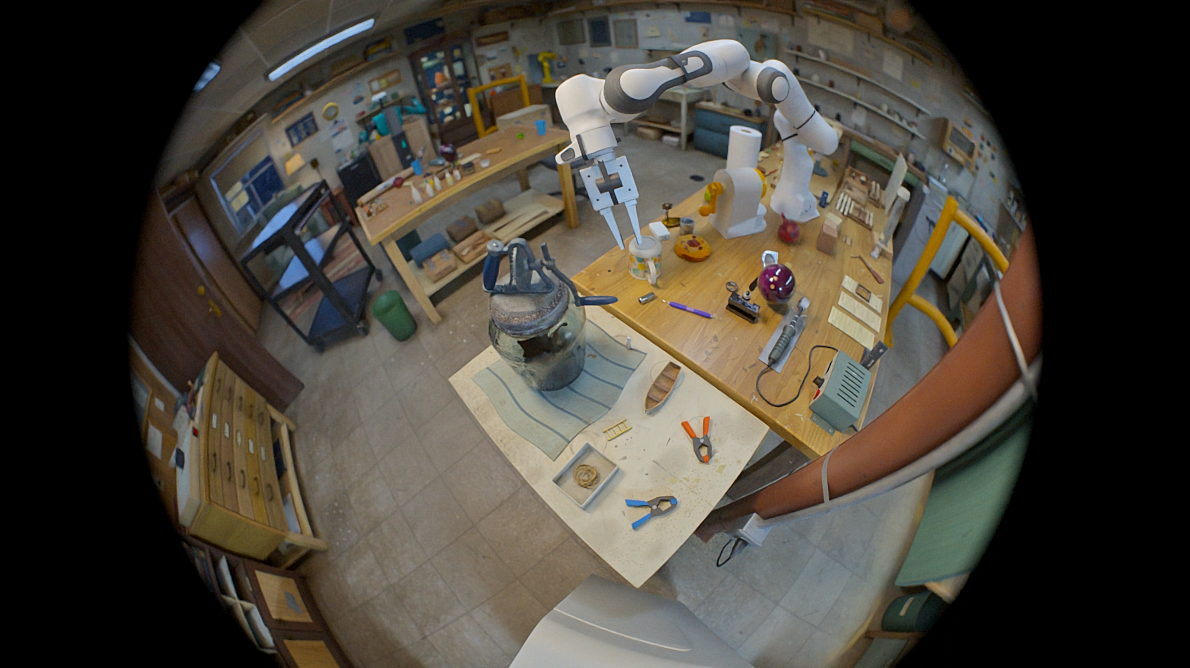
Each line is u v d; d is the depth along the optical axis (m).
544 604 0.899
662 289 0.767
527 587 0.951
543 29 3.492
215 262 1.617
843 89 1.645
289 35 0.625
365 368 1.746
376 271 2.215
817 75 1.725
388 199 1.578
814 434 0.485
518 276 0.439
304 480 1.237
